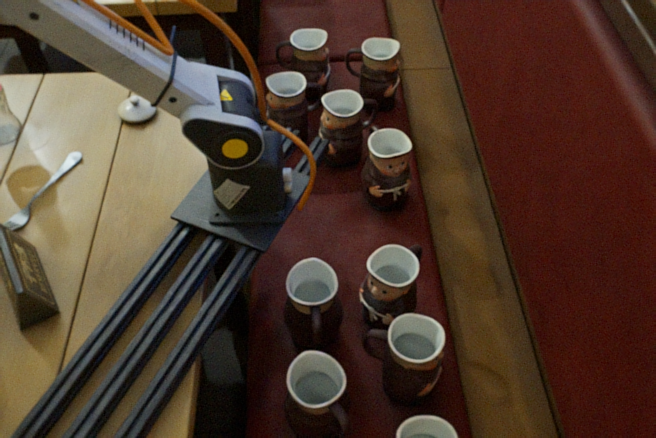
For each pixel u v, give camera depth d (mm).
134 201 796
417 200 1143
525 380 956
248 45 2118
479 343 997
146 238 757
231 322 1422
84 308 694
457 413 884
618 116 597
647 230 554
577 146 690
